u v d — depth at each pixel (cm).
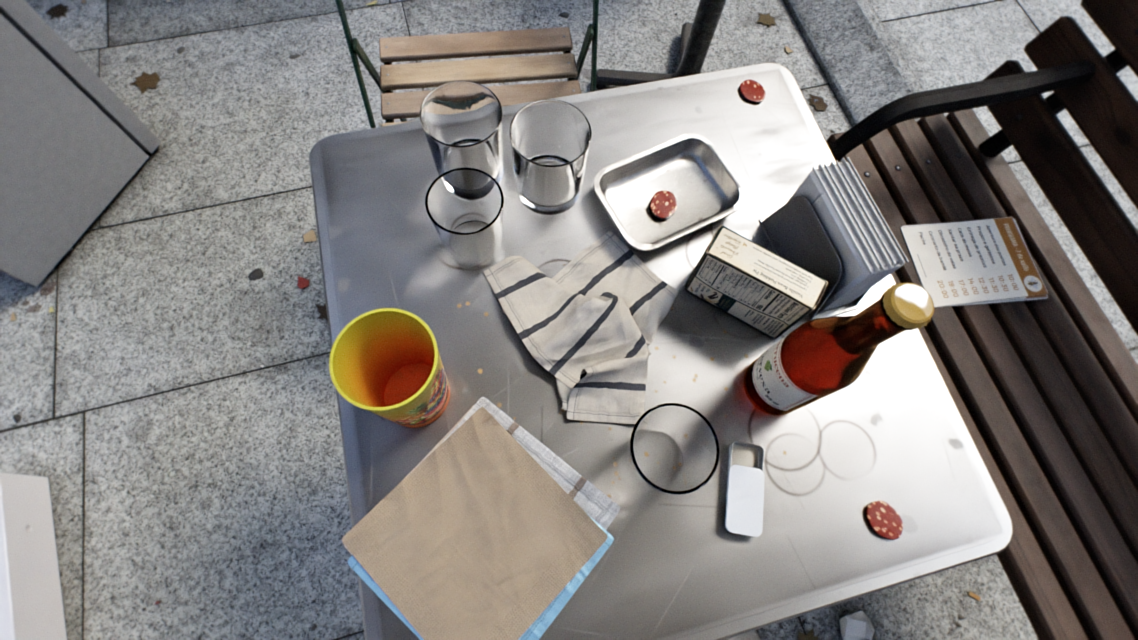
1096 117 86.9
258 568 113.4
